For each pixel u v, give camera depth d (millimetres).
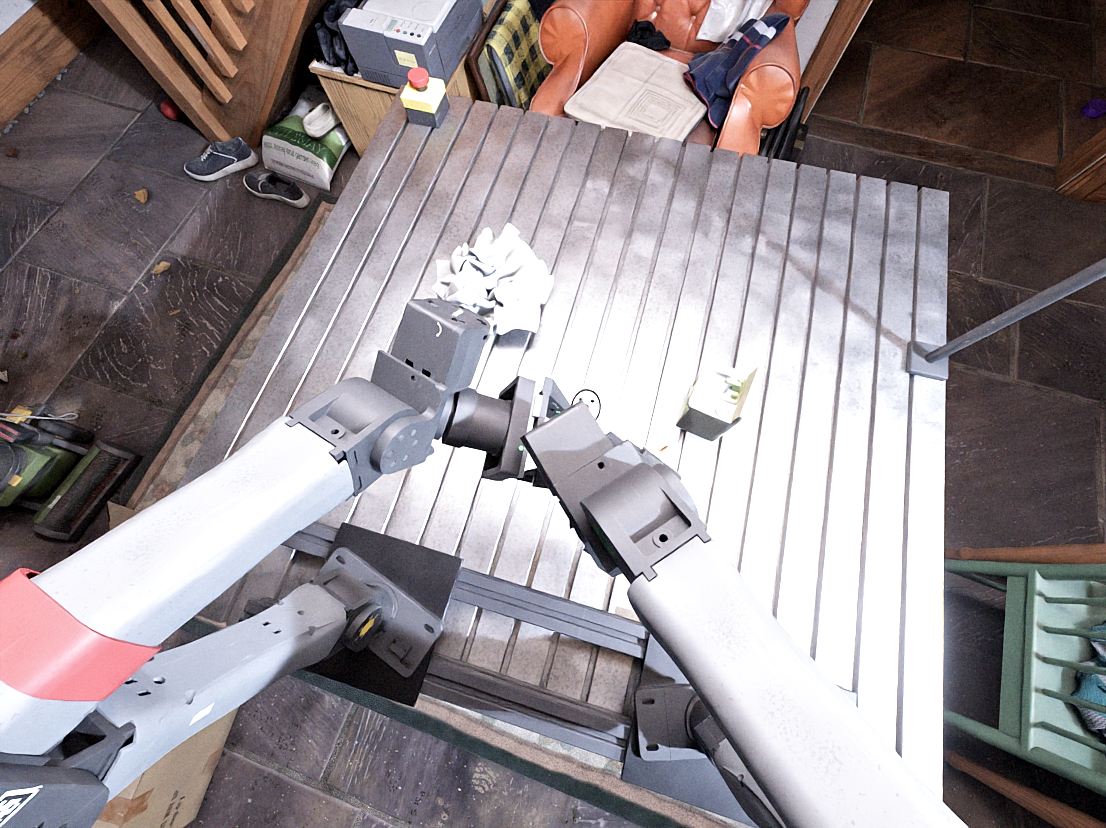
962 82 2007
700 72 1258
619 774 1190
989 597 1328
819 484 647
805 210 805
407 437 309
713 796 493
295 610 383
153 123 1991
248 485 241
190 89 1731
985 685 1256
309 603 396
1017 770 1195
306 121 1724
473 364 362
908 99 1979
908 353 706
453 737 1222
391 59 1365
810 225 794
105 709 231
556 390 431
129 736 231
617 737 518
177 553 209
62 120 2002
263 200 1847
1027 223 1758
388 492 651
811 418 679
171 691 264
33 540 1417
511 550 623
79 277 1738
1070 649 879
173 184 1879
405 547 582
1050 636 887
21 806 171
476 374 710
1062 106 1955
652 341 725
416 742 1230
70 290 1715
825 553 617
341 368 716
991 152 1878
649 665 534
